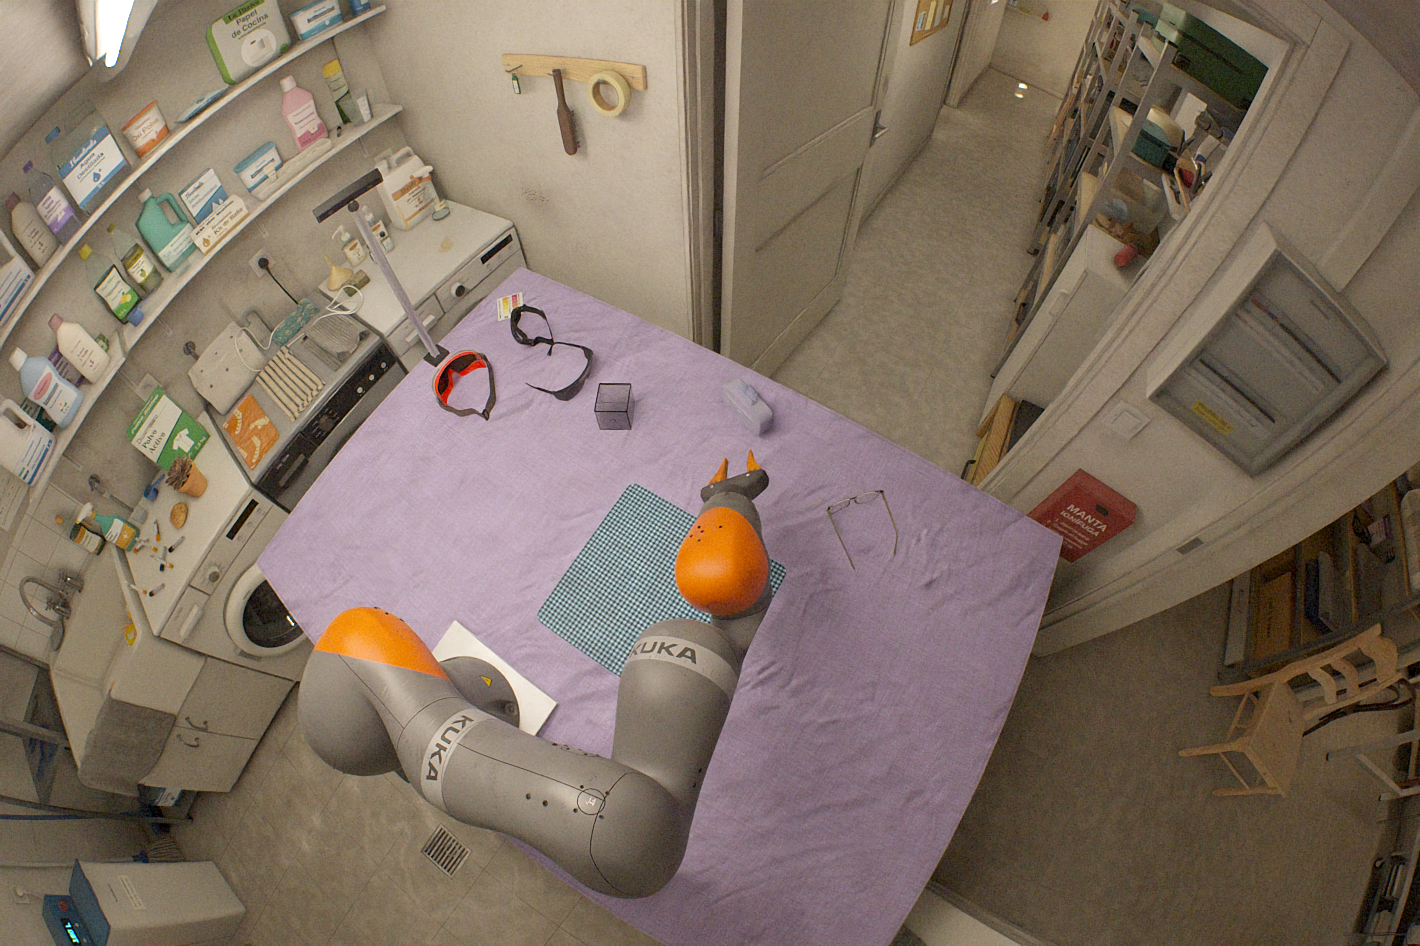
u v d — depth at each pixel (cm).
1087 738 155.9
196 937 75.6
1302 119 28.6
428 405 125.5
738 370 130.3
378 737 51.9
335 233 140.9
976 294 266.6
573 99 107.8
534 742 45.9
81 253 60.4
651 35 83.9
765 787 85.6
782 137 126.2
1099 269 135.0
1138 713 158.0
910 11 175.8
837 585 104.5
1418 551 62.7
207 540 103.6
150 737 87.6
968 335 250.7
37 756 50.7
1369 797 96.5
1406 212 20.8
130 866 67.5
